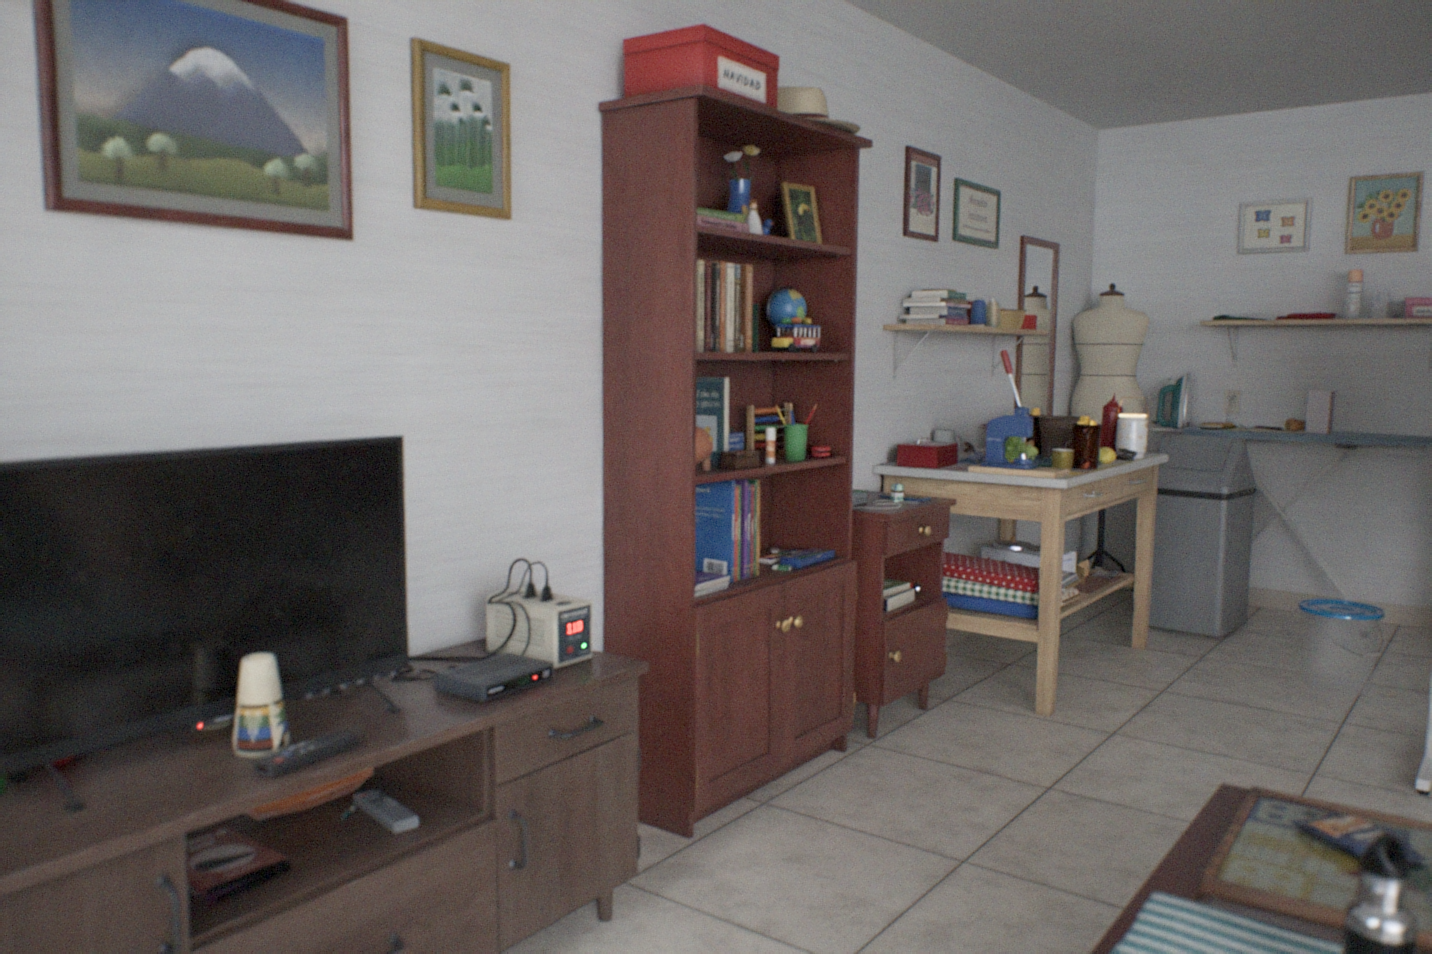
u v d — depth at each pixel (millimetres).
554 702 2104
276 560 1868
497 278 2535
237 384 2050
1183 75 4573
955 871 2616
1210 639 4779
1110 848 2744
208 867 1748
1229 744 3487
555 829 2153
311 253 2153
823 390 3325
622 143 2721
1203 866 1675
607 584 2871
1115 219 5673
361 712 1983
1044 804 3010
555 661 2250
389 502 2044
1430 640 4790
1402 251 4939
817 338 3129
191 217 1938
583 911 2416
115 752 1778
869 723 3509
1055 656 3735
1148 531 4545
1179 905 1543
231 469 1793
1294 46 4134
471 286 2476
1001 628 3815
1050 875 2600
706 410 3015
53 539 1585
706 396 3011
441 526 2456
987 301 4727
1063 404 5559
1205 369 5478
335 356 2211
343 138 2171
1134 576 4611
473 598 2545
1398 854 1261
